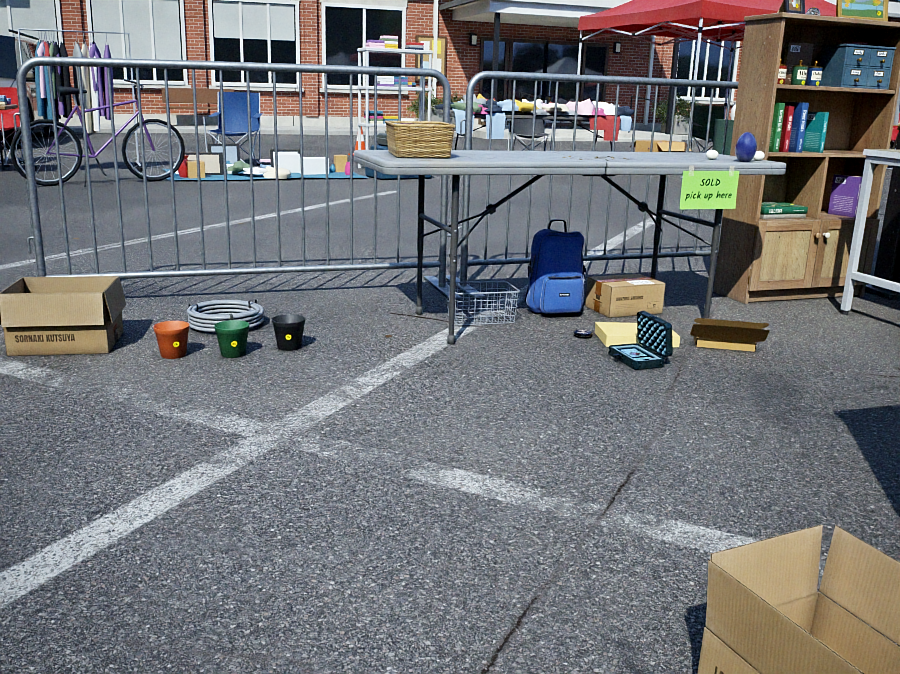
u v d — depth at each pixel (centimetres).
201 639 150.3
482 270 472.4
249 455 226.6
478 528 192.2
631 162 328.7
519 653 149.3
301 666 144.1
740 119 406.3
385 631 154.3
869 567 135.7
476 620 158.4
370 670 143.7
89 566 171.8
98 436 235.6
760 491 214.1
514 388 284.5
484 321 366.9
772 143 396.1
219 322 311.2
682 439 245.8
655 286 383.7
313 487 209.6
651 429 252.6
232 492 205.6
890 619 132.3
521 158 330.0
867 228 421.5
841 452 239.5
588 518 198.1
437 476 217.7
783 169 352.4
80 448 227.5
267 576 170.6
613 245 564.9
